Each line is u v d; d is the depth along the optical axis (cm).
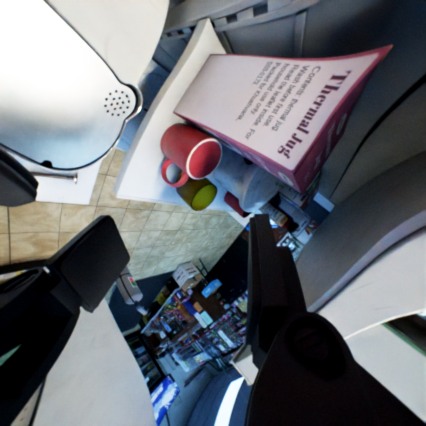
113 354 92.2
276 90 16.7
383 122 19.8
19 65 7.7
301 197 74.9
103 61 9.2
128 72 24.3
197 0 21.4
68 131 10.4
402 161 22.5
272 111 17.1
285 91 16.0
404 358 9.7
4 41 7.4
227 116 20.8
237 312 464.9
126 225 165.0
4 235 87.4
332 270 15.8
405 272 8.3
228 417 270.0
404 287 8.3
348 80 12.5
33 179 16.2
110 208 138.8
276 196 56.4
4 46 7.4
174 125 29.5
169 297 321.6
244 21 17.8
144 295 307.1
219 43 22.9
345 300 9.9
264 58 17.5
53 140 10.0
